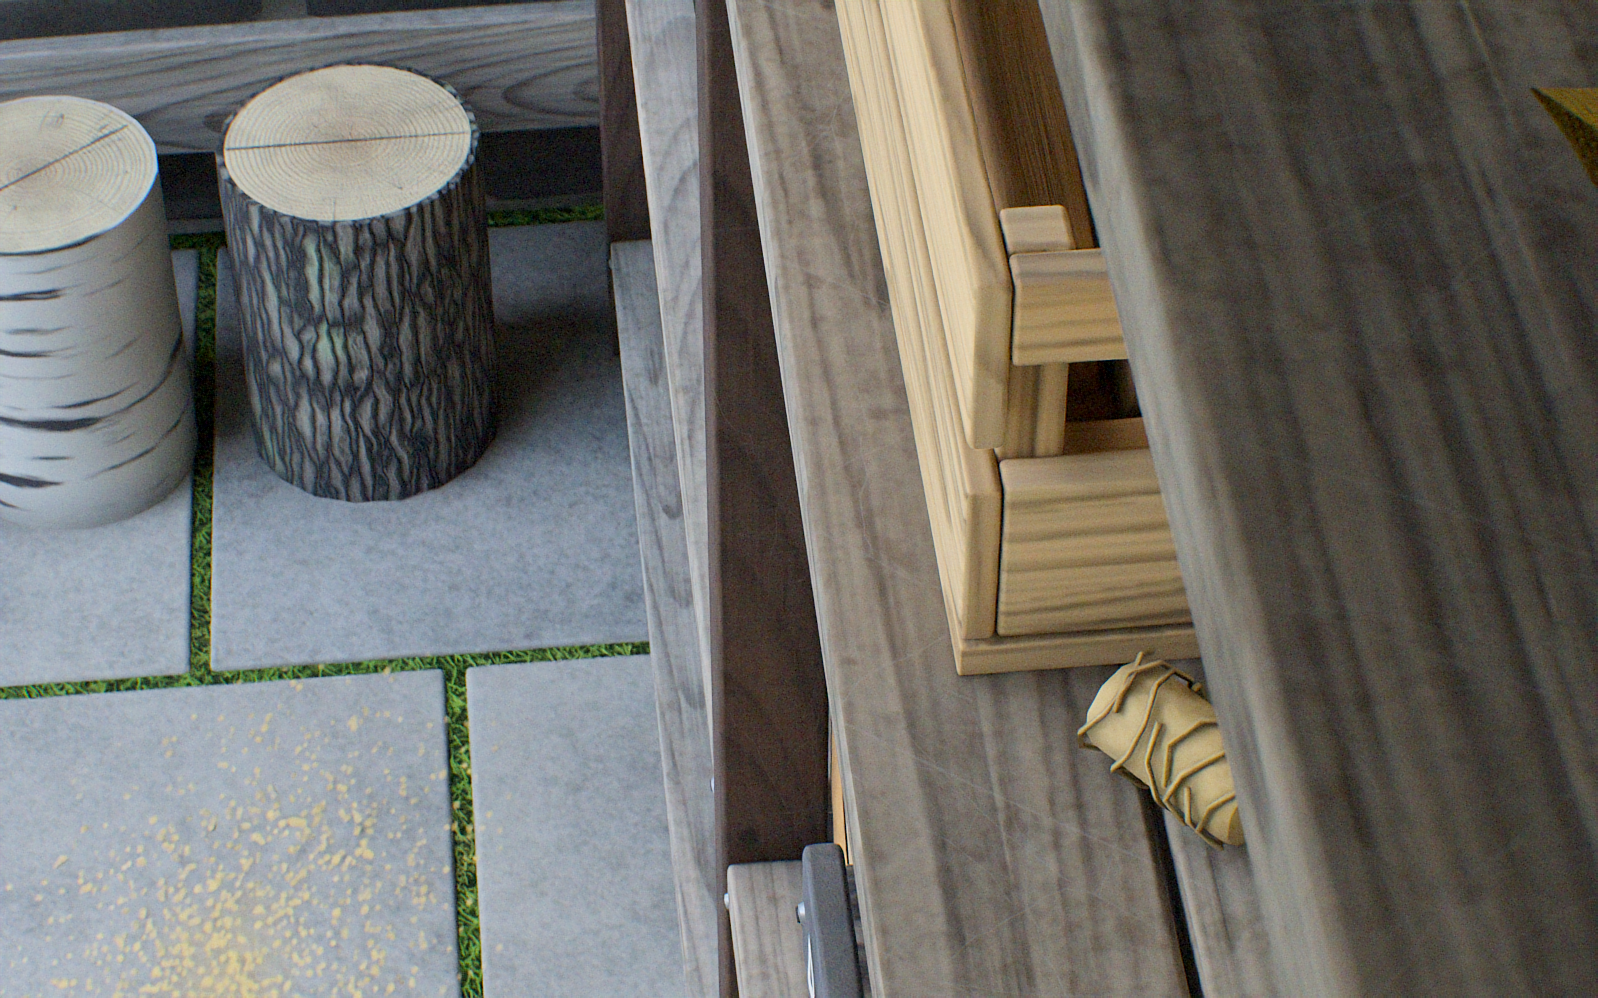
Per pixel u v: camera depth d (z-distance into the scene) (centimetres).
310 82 251.4
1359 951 35.0
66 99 250.5
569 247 277.4
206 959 229.1
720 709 147.2
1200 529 39.9
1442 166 43.4
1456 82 44.5
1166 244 42.4
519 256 276.7
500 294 273.7
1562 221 42.6
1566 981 34.7
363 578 252.8
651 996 226.9
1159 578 89.2
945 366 89.9
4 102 258.5
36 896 232.7
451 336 251.3
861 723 89.9
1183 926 86.3
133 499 256.3
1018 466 87.3
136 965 228.7
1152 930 85.2
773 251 102.6
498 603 251.0
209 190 275.1
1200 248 42.3
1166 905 85.8
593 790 238.9
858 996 87.0
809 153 105.6
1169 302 41.7
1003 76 95.3
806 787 150.8
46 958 229.1
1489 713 37.1
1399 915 35.3
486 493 258.6
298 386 251.5
